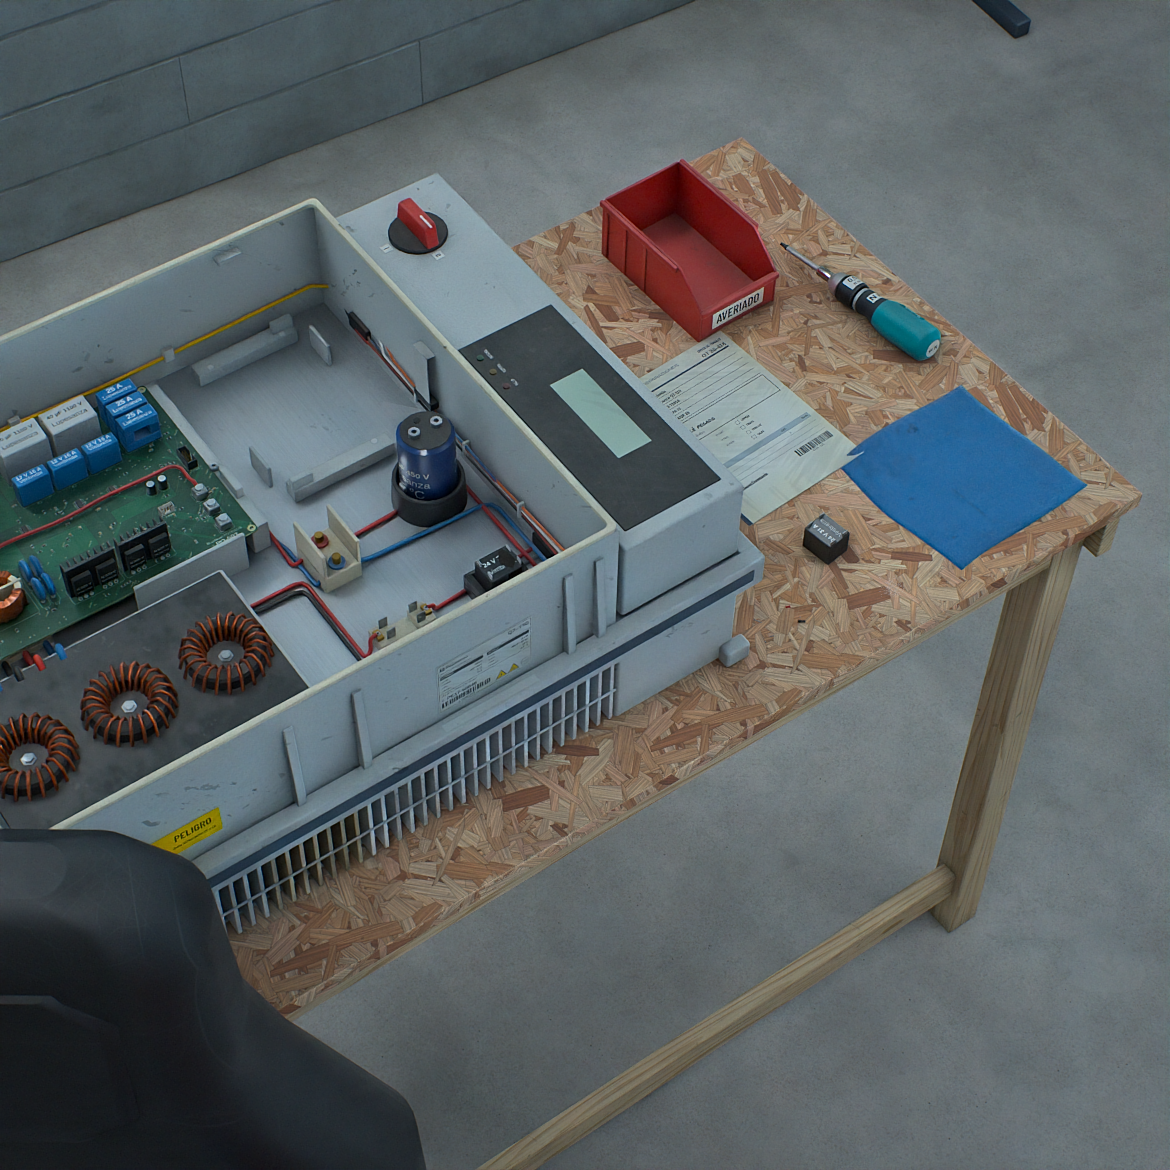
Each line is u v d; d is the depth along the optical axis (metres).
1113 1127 2.611
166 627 1.802
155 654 1.785
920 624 2.051
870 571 2.088
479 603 1.734
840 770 2.910
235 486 1.911
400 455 1.898
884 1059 2.659
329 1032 2.674
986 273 3.482
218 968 1.307
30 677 1.770
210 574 1.839
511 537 1.928
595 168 3.624
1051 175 3.622
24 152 3.351
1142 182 3.613
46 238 3.486
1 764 1.701
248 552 1.922
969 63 3.793
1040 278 3.476
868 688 2.991
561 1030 2.678
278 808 1.757
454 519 1.942
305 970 1.826
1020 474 2.163
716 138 3.672
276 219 1.999
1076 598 3.089
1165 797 2.890
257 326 2.077
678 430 1.892
